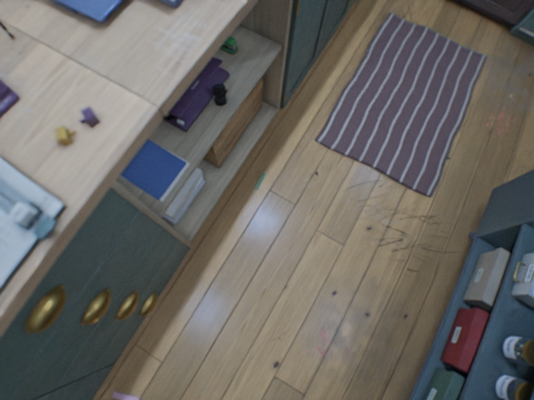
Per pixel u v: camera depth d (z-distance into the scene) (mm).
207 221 1385
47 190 475
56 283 551
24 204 431
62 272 552
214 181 1336
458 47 1680
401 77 1618
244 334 1252
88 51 553
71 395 883
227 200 1415
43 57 549
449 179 1460
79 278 614
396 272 1331
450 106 1567
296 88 1481
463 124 1549
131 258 793
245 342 1243
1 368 518
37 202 452
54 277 537
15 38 562
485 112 1572
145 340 1238
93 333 810
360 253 1353
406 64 1643
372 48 1663
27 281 440
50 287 540
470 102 1589
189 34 566
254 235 1370
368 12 1755
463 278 1218
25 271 438
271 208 1407
